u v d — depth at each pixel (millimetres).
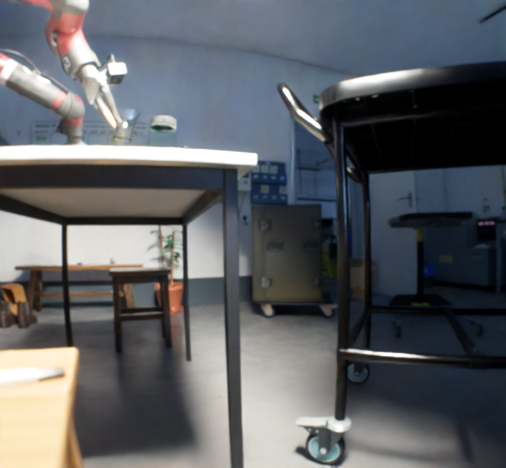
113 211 1112
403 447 681
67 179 450
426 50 2823
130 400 985
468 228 3172
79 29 625
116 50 2621
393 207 2950
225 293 540
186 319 1403
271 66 3162
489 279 2882
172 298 2439
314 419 690
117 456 665
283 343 1672
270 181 3092
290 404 982
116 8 2216
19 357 274
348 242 650
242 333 1890
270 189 3118
